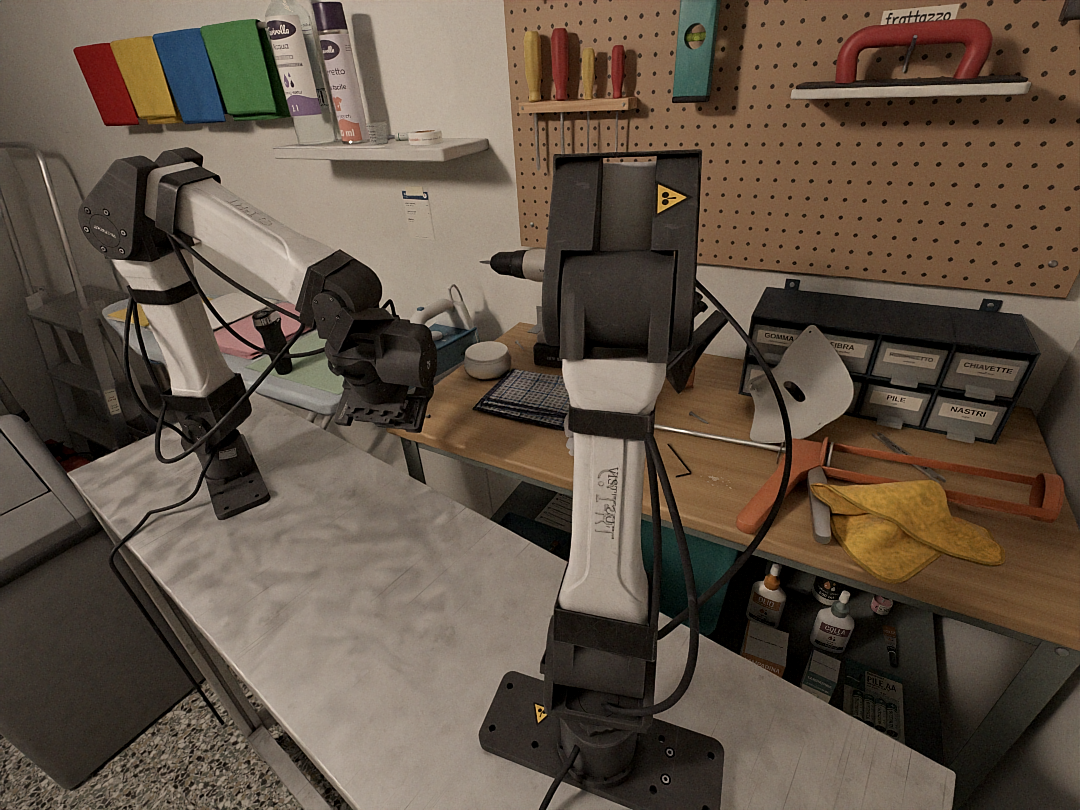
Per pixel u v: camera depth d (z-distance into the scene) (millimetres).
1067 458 705
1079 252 694
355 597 606
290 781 1150
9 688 1118
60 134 1789
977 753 656
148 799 1262
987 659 790
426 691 508
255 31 1101
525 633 554
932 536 604
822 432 799
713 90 803
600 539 361
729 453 770
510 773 444
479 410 899
